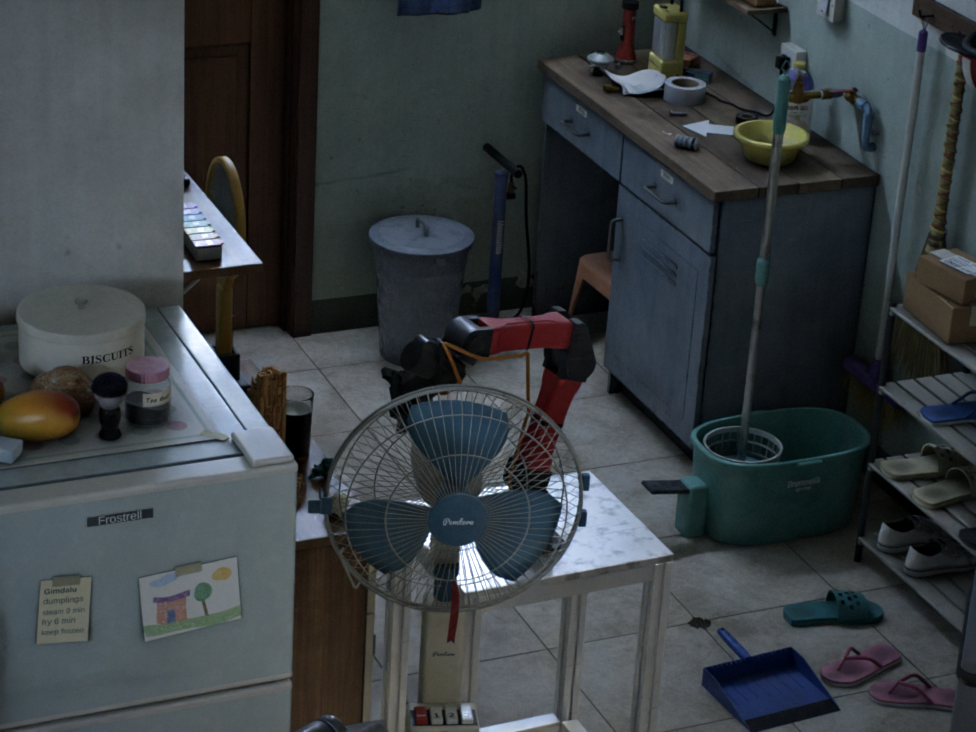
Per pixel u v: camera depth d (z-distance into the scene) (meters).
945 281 5.803
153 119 4.015
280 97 7.078
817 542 6.369
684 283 6.526
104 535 3.551
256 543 3.661
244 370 5.323
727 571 6.207
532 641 5.854
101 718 3.683
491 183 7.382
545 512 4.181
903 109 6.330
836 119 6.638
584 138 6.988
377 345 7.307
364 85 7.076
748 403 6.268
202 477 3.579
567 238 7.457
